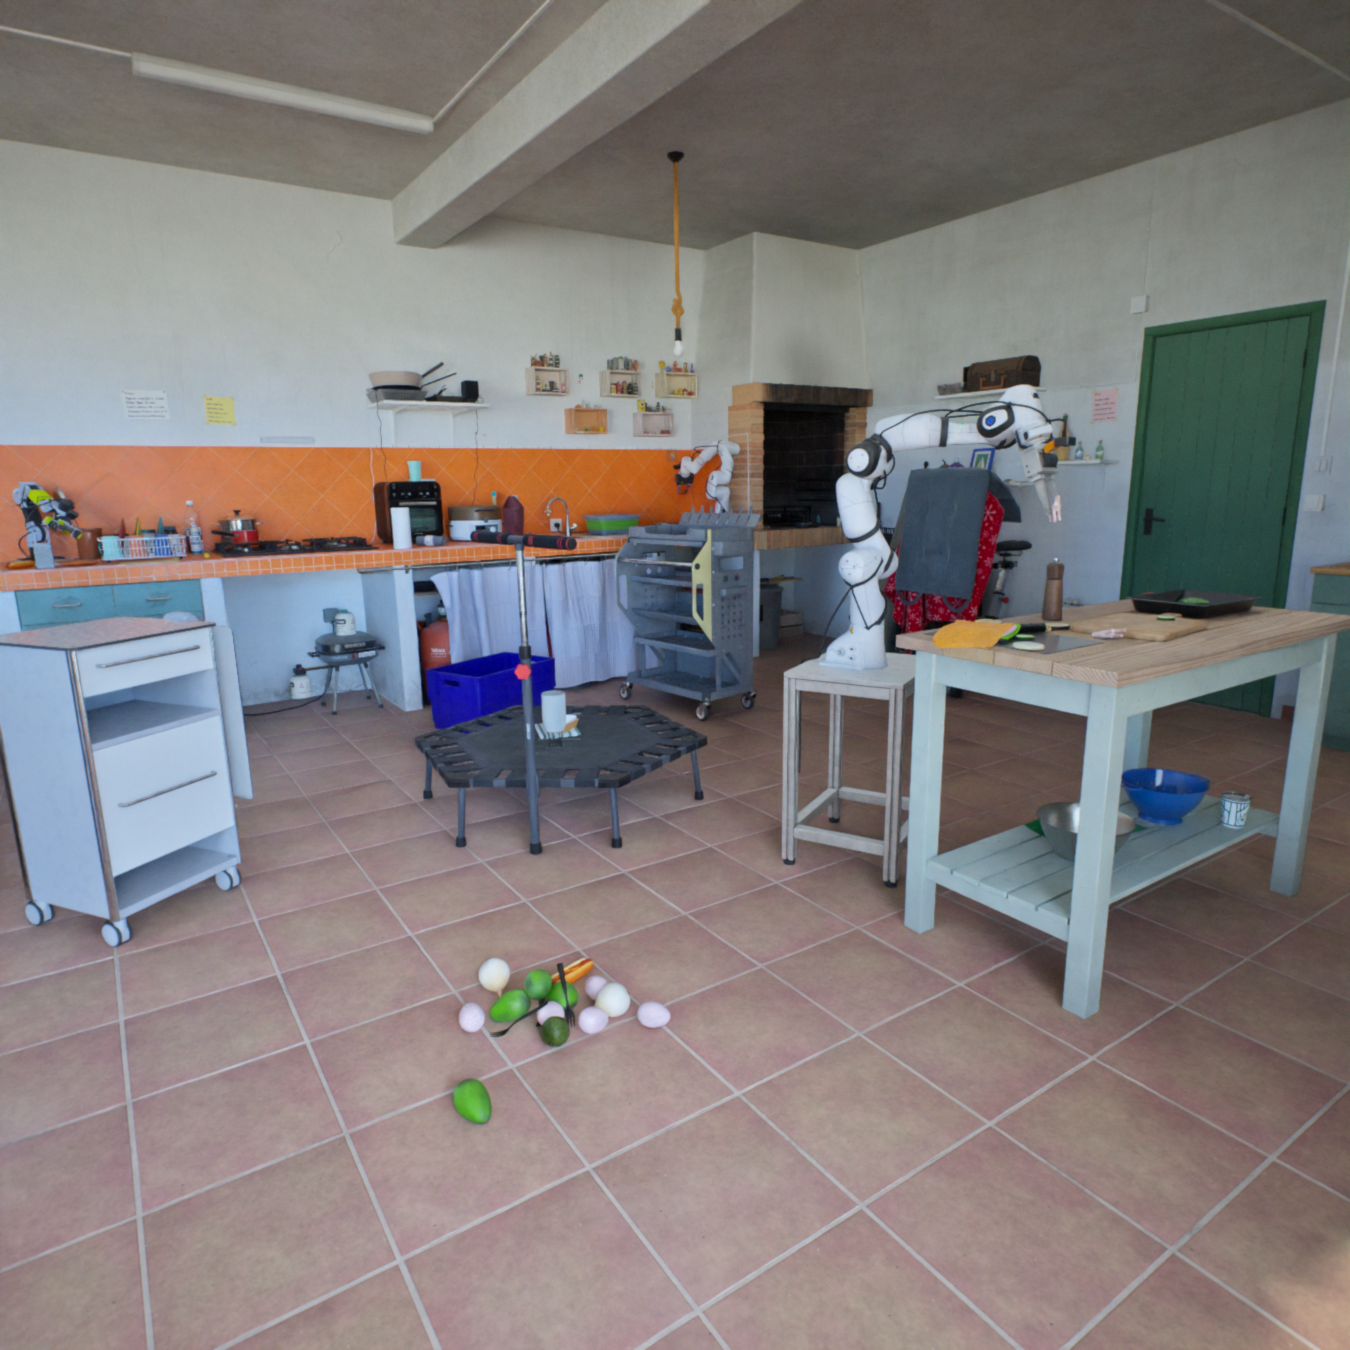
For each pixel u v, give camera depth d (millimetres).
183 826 2645
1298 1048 1978
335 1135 1763
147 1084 1923
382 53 3474
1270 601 4587
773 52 3520
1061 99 4006
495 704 4578
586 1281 1430
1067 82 3834
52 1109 1850
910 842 2484
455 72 3644
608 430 6321
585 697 5347
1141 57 3615
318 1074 1947
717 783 3781
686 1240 1504
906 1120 1776
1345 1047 1978
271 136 4272
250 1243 1513
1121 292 5009
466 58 3527
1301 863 2682
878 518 2927
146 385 4740
